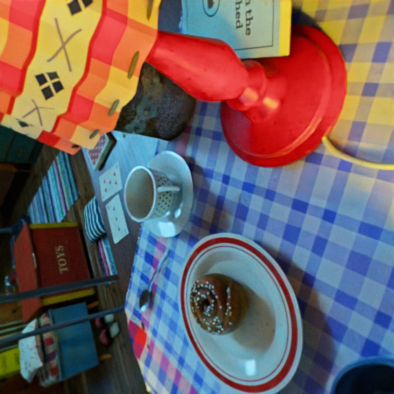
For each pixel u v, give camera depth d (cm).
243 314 36.5
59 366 185.2
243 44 34.6
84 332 205.4
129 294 58.5
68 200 266.9
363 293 29.1
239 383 37.4
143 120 42.5
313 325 32.5
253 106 32.7
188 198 44.8
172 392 48.9
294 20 34.9
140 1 13.6
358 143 29.7
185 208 45.3
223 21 36.3
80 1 12.4
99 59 14.0
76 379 248.8
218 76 25.8
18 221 340.1
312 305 32.7
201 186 45.1
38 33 12.7
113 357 207.2
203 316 38.5
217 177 42.9
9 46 12.6
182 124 46.5
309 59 30.9
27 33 12.5
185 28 43.3
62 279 214.4
